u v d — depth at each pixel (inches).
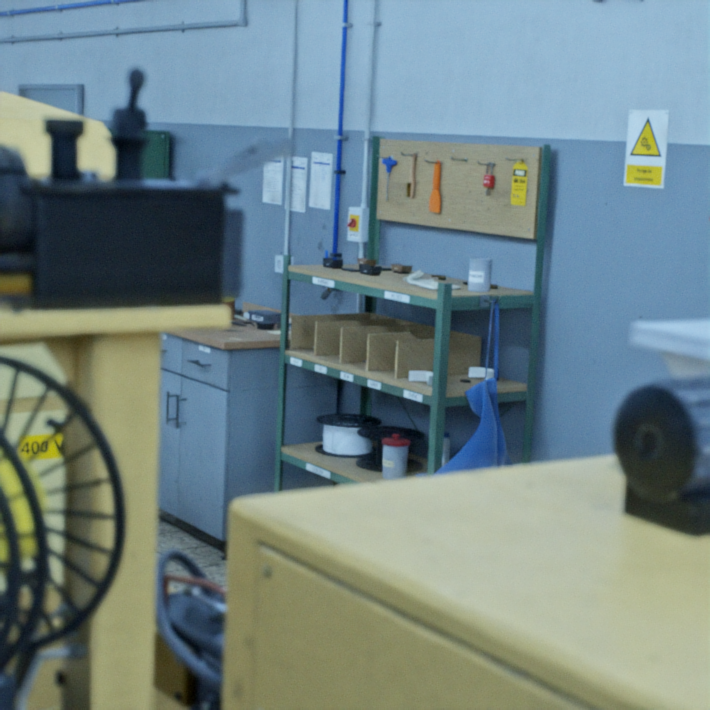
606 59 183.73
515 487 49.78
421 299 188.65
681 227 174.63
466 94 207.30
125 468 46.24
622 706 32.01
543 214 191.78
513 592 38.13
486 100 203.68
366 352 209.16
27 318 41.95
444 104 211.61
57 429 45.07
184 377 235.99
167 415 238.10
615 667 32.97
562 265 192.36
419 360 197.65
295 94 245.15
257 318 247.05
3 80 355.76
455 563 40.50
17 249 42.93
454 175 206.56
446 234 212.71
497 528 44.38
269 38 251.25
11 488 43.99
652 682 32.15
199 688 57.33
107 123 307.42
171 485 241.59
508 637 35.25
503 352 203.28
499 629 35.58
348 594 40.71
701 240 172.11
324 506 46.03
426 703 37.88
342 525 43.89
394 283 197.06
